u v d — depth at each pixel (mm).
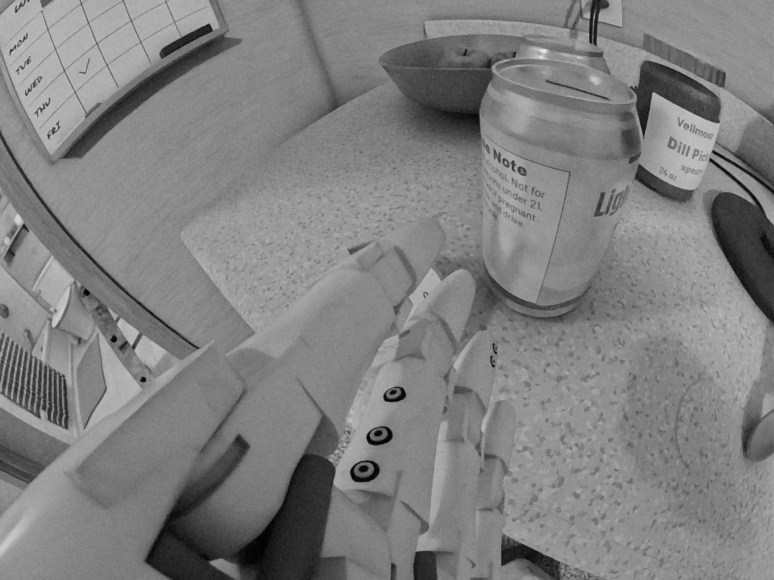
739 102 124
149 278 613
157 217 574
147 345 1498
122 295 548
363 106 396
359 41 579
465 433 56
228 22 445
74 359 1674
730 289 114
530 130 74
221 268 243
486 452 68
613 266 158
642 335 128
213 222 297
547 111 68
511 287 136
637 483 85
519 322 155
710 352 102
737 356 89
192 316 766
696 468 71
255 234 259
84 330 1687
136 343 983
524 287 129
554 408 123
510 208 103
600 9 218
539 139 73
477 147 264
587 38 272
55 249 352
